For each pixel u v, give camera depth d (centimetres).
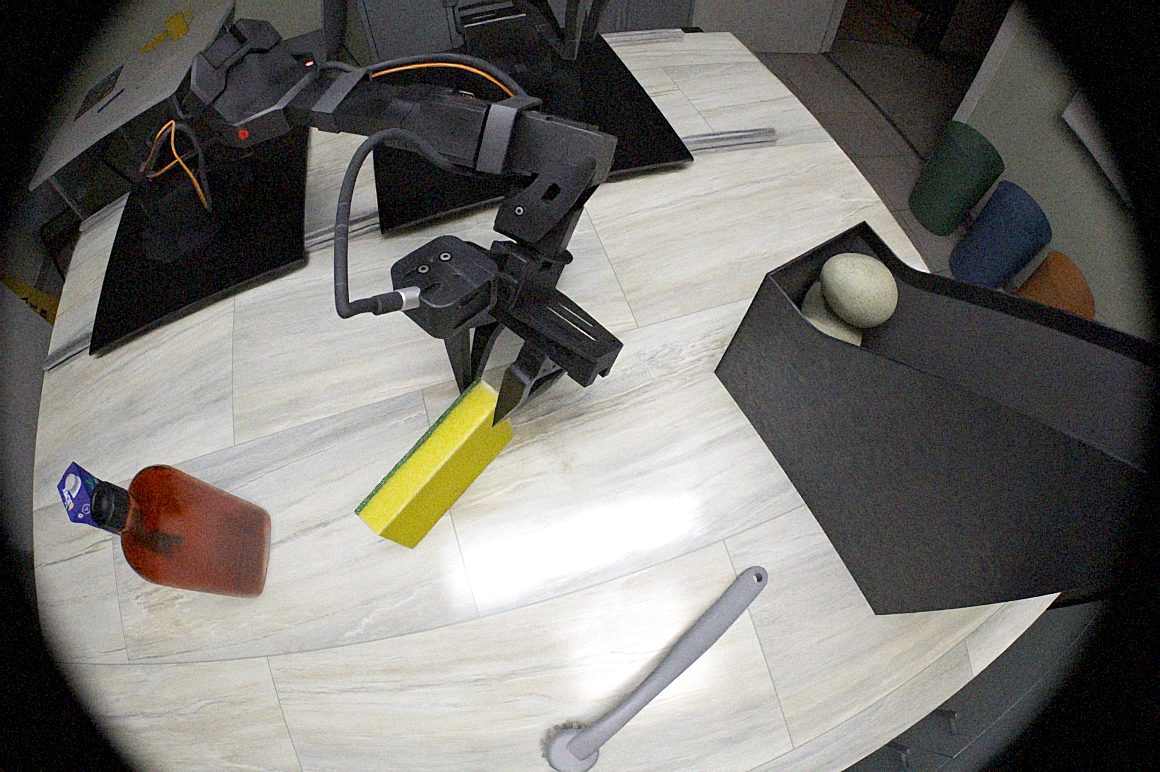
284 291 54.9
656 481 45.9
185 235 55.3
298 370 50.6
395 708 37.1
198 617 39.1
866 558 38.1
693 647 37.5
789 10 191.5
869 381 29.9
